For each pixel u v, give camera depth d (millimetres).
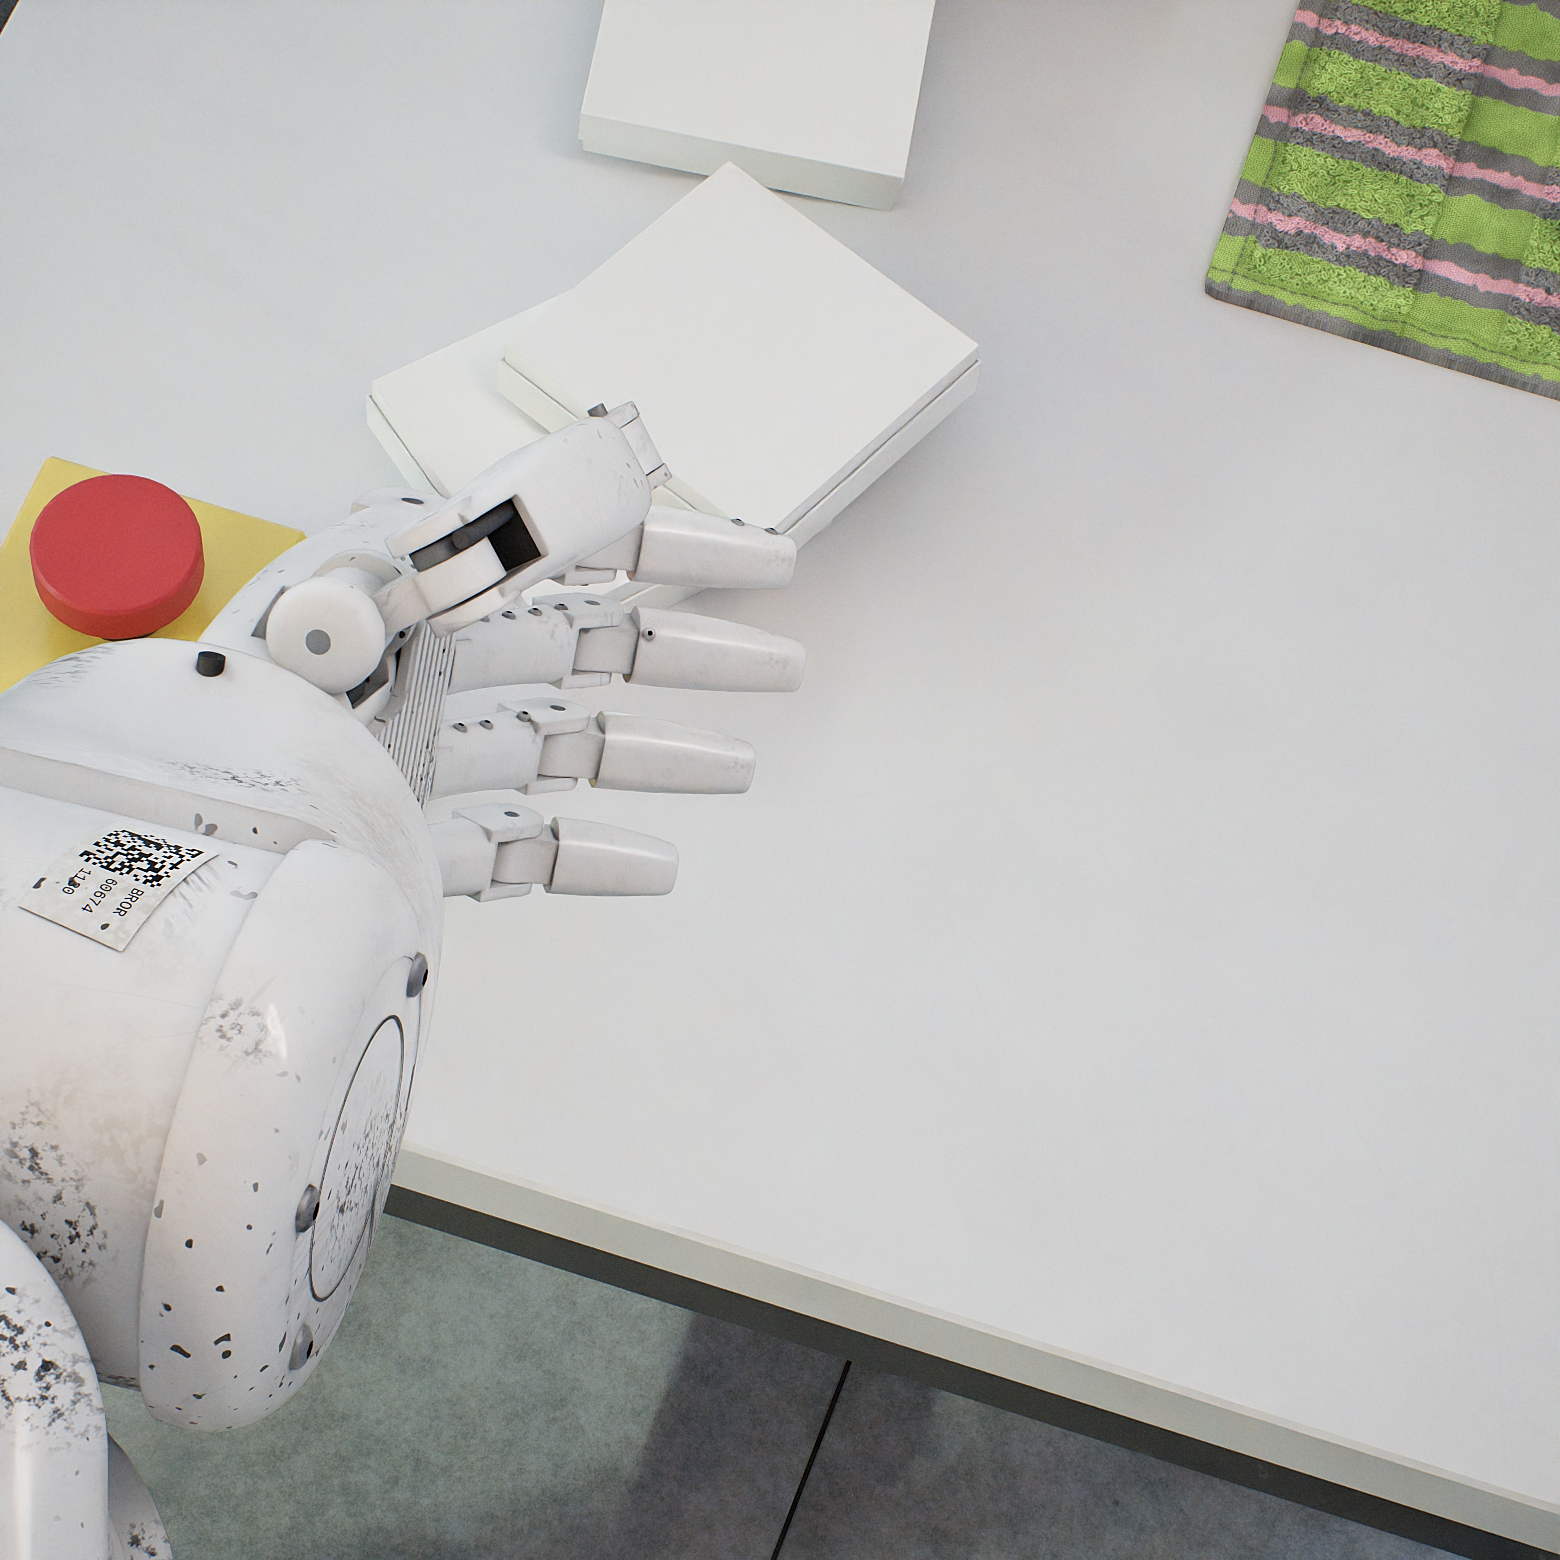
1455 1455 938
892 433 1035
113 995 498
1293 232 1112
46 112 1112
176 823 547
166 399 1066
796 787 1018
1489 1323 955
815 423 1028
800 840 1010
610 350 1034
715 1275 968
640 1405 1685
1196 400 1086
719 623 741
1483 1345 952
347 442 1063
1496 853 1020
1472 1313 956
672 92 1098
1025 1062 983
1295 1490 994
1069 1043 986
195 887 511
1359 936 1006
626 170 1114
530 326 1035
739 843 1009
